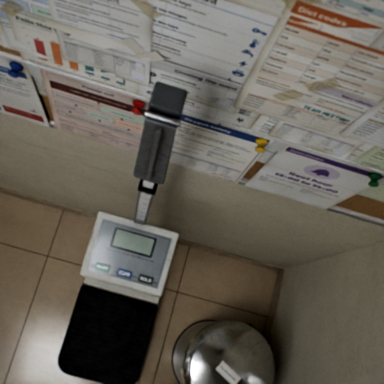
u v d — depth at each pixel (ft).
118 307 7.050
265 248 6.452
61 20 2.371
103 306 7.019
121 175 4.898
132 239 4.586
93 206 6.726
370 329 4.493
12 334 6.989
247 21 2.026
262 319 7.566
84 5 2.206
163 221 6.482
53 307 7.155
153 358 7.197
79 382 6.974
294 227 5.090
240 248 6.883
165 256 4.609
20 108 3.607
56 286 7.228
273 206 4.576
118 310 7.037
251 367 5.876
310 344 5.735
